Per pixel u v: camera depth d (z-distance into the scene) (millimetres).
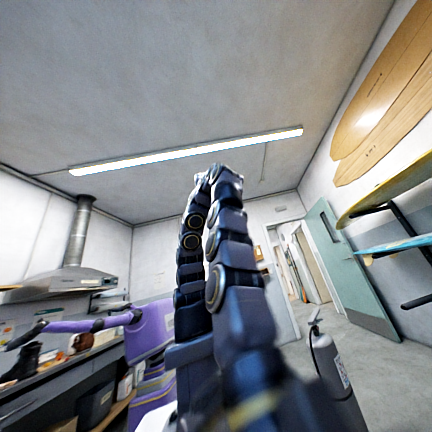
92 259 2252
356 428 847
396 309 1833
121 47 1073
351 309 2458
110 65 1136
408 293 1649
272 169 2797
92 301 2115
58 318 1710
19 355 1111
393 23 1260
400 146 1410
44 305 1622
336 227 1939
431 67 1102
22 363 1079
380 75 1421
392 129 1432
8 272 1430
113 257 2625
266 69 1407
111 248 2627
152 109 1459
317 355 995
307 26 1221
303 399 62
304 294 4693
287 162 2726
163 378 1343
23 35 934
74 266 1821
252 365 87
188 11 1010
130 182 2203
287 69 1450
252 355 90
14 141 1405
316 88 1681
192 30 1087
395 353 1602
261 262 3008
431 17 1045
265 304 126
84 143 1574
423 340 1608
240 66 1338
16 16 874
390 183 1069
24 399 1005
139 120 1514
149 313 1466
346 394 904
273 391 82
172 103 1457
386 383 1297
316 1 1115
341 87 1744
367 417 1082
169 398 1293
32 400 1037
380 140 1559
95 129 1486
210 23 1079
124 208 2705
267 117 1841
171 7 980
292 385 67
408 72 1225
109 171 1949
